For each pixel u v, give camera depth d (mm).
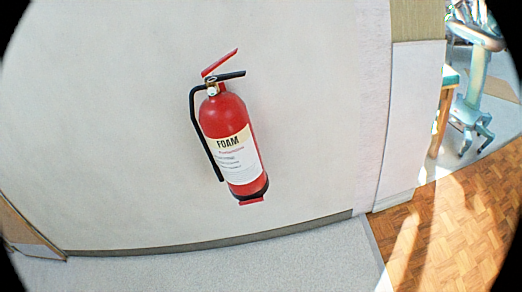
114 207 1128
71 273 1410
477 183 1206
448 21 1050
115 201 1097
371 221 1325
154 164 963
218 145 713
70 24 537
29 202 1071
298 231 1396
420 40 696
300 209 1258
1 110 638
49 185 985
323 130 937
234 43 691
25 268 1451
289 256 1305
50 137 799
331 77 792
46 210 1128
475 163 1324
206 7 606
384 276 1049
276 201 1191
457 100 1507
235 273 1293
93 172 957
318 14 647
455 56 2590
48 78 634
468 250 928
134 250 1433
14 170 881
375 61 758
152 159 945
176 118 837
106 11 549
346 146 1004
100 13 547
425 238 1116
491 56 2455
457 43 2274
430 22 646
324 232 1363
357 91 835
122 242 1371
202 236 1348
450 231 1073
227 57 601
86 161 912
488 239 896
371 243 1220
